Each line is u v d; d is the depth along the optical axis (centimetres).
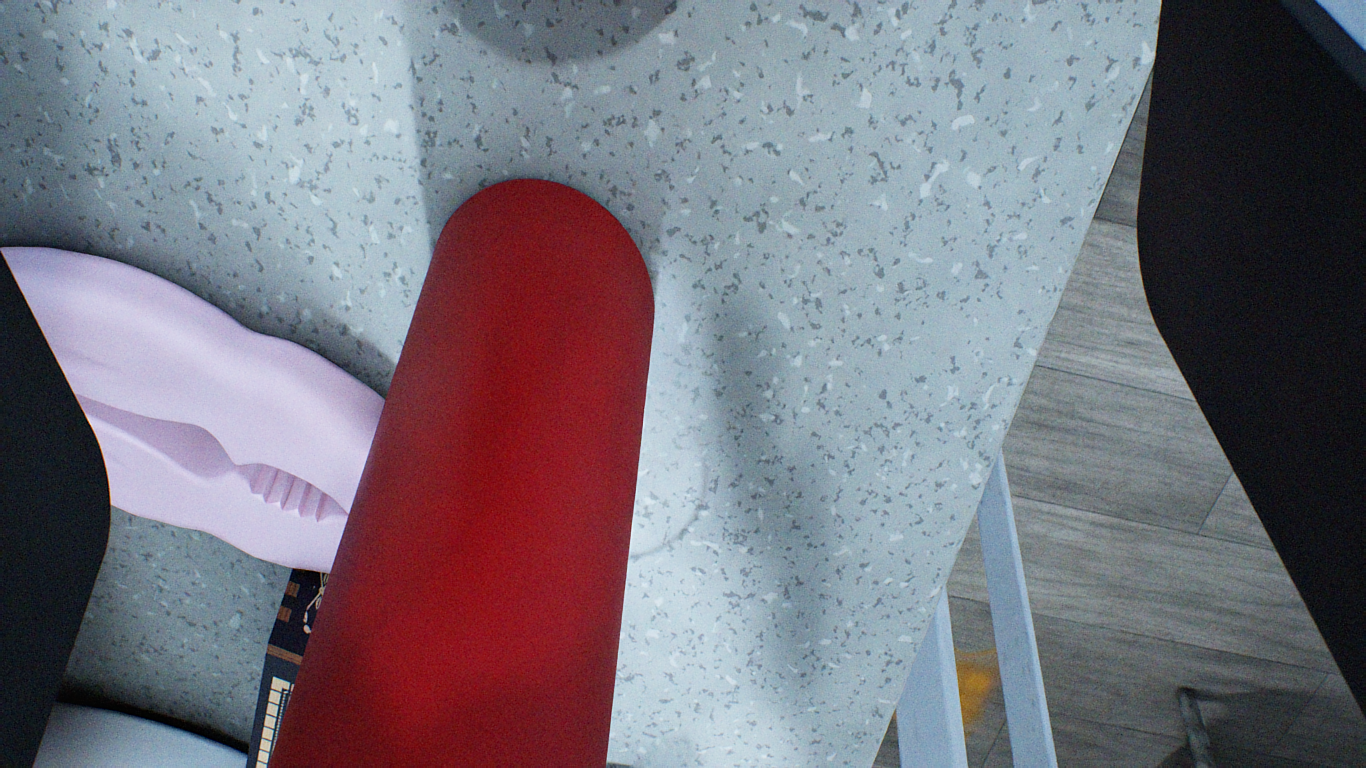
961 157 22.9
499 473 18.5
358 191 24.5
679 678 33.2
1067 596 167.4
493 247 22.3
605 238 23.5
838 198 23.7
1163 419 147.2
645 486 28.8
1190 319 6.6
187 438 28.0
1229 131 5.9
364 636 16.5
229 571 32.0
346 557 18.2
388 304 26.2
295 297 26.3
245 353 25.9
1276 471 5.8
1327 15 5.1
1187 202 6.5
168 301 25.5
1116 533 159.4
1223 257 6.1
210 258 25.8
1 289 6.6
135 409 26.4
